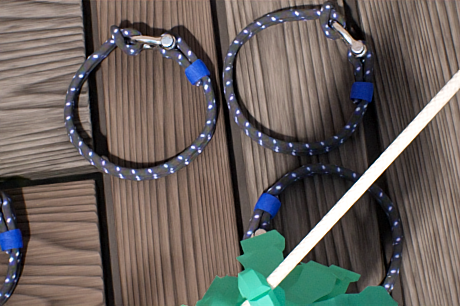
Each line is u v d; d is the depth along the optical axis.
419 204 0.564
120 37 0.578
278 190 0.559
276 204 0.555
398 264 0.547
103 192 0.584
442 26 0.592
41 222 0.569
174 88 0.588
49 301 0.557
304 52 0.590
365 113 0.591
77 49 0.595
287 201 0.567
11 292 0.555
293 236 0.562
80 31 0.598
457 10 0.594
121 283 0.559
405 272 0.554
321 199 0.567
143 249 0.563
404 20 0.594
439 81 0.583
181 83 0.588
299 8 0.598
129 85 0.589
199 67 0.576
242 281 0.212
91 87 0.602
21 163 0.578
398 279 0.565
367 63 0.570
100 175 0.587
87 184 0.574
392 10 0.596
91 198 0.572
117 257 0.574
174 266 0.560
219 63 0.603
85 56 0.595
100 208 0.582
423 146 0.573
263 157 0.574
